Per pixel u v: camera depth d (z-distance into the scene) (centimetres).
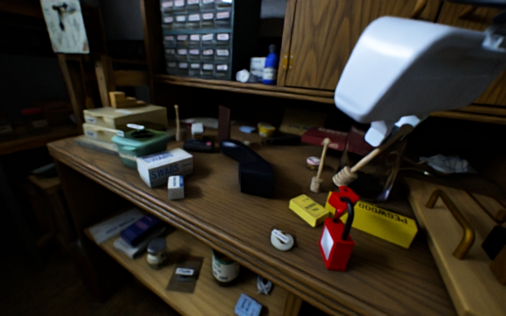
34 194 83.2
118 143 38.9
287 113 75.6
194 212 30.2
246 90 54.5
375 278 22.0
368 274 22.4
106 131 49.2
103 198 65.9
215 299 45.7
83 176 58.9
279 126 80.6
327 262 22.7
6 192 71.7
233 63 58.1
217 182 38.7
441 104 19.3
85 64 70.7
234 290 47.8
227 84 56.9
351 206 20.3
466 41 12.3
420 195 35.3
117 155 46.8
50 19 59.7
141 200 34.5
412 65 12.4
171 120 81.1
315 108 71.6
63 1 53.6
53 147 49.4
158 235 60.7
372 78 14.2
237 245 25.4
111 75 63.1
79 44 56.0
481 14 30.8
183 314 43.5
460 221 23.6
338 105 17.3
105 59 60.6
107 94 63.4
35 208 83.2
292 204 32.1
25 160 104.5
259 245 25.2
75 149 48.7
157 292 47.1
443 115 36.3
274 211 31.6
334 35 40.9
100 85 63.7
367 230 28.3
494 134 49.9
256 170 33.9
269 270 23.8
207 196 34.2
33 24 87.8
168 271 51.2
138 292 79.5
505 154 45.2
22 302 73.7
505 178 43.6
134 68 82.9
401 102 15.9
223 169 43.9
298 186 39.2
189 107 92.9
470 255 23.4
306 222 29.7
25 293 76.6
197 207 31.3
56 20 58.2
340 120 68.7
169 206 31.2
